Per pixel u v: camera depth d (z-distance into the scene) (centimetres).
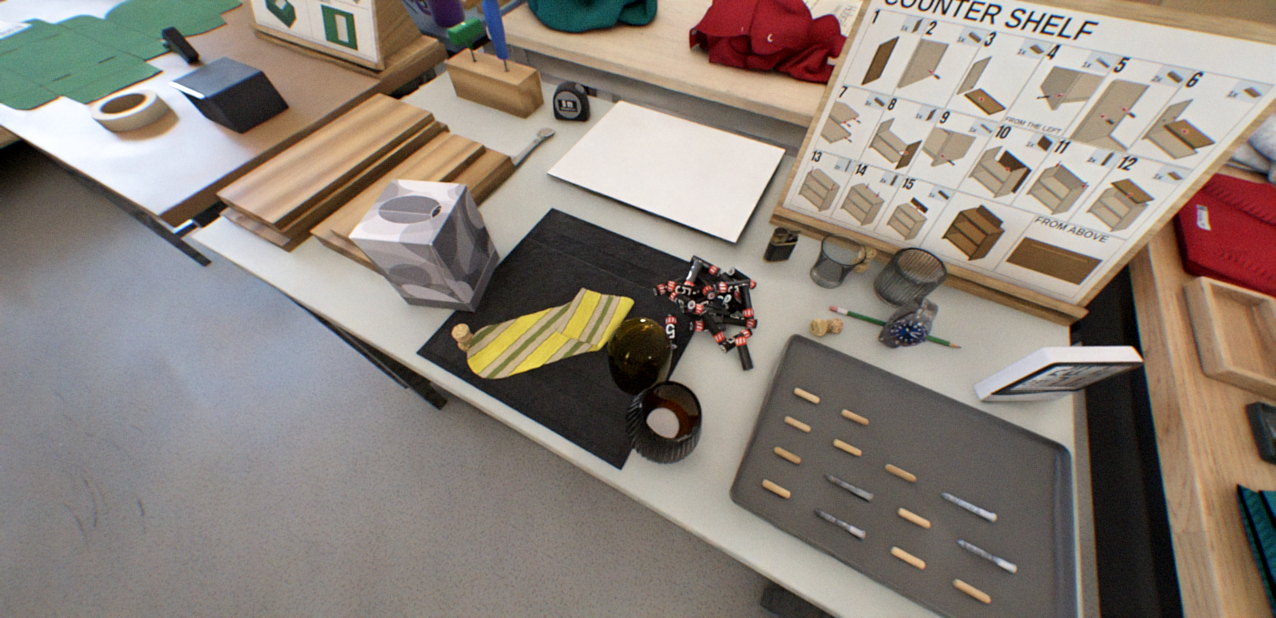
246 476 126.1
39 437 132.9
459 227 51.4
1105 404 58.0
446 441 131.8
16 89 87.3
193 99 76.6
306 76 90.6
